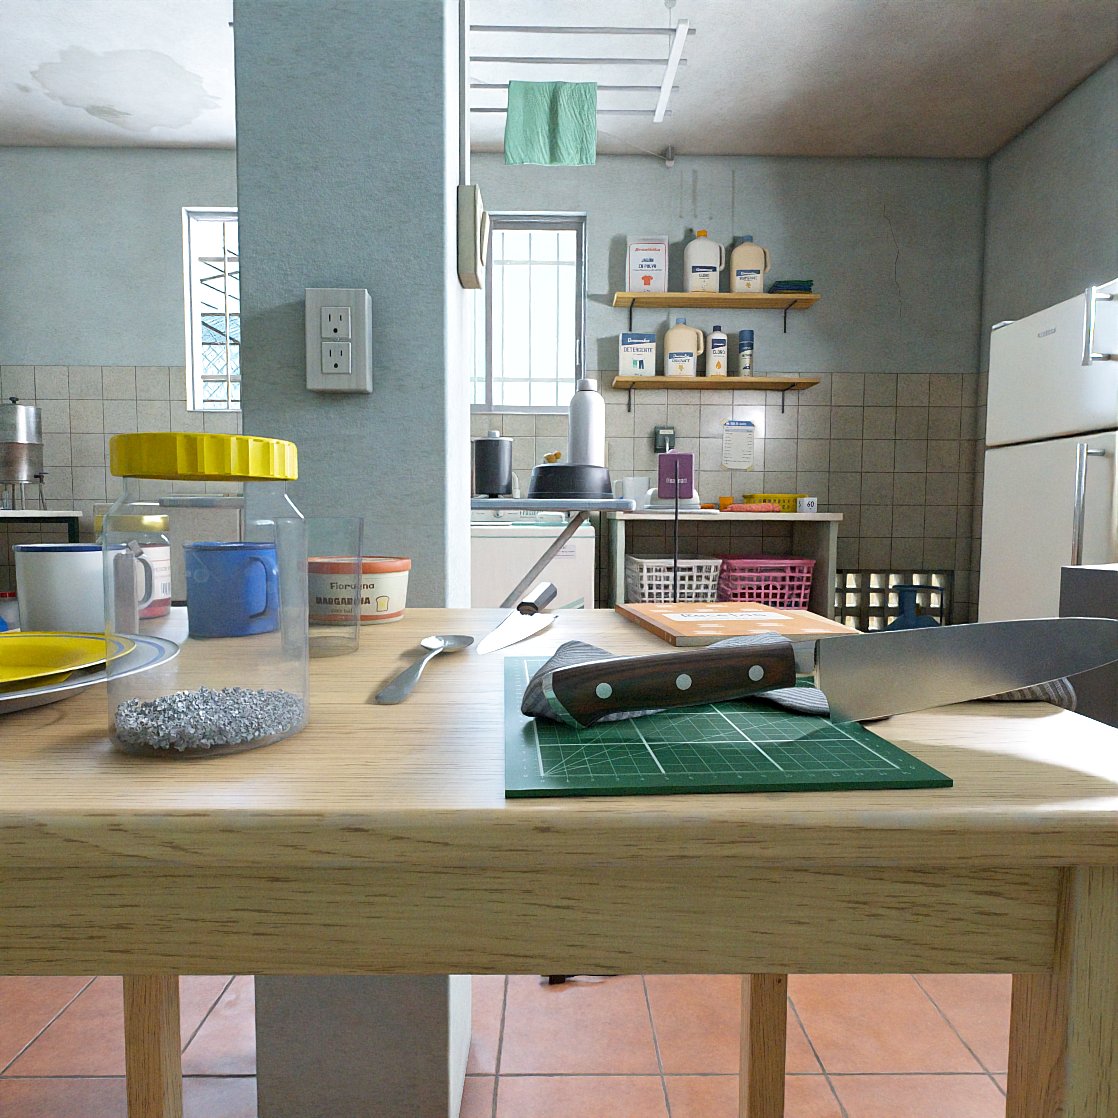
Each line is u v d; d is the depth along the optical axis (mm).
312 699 439
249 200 885
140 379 3372
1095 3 2338
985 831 276
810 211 3366
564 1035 1223
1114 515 1783
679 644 622
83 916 322
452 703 432
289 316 895
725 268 3378
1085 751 350
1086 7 2357
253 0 871
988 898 327
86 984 1347
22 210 3320
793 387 3347
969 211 3375
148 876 321
